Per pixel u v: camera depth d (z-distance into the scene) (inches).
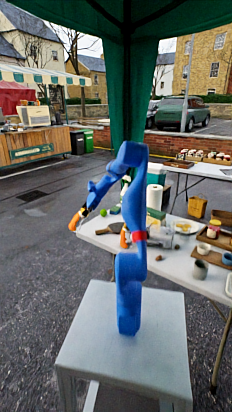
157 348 30.51
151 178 134.26
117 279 28.04
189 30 54.79
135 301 29.72
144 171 31.54
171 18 56.38
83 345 30.99
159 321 34.26
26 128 206.99
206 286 41.31
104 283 41.38
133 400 41.71
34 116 213.46
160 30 58.60
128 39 62.50
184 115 352.21
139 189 30.31
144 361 29.00
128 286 29.64
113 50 62.00
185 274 44.16
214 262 46.51
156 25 58.72
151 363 28.77
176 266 46.26
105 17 55.57
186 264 46.81
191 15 53.73
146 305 36.94
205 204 121.80
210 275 43.87
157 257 47.69
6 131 192.05
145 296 38.60
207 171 106.28
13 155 201.77
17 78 154.35
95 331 32.88
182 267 45.98
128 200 29.94
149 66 63.57
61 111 242.76
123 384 27.77
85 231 58.81
